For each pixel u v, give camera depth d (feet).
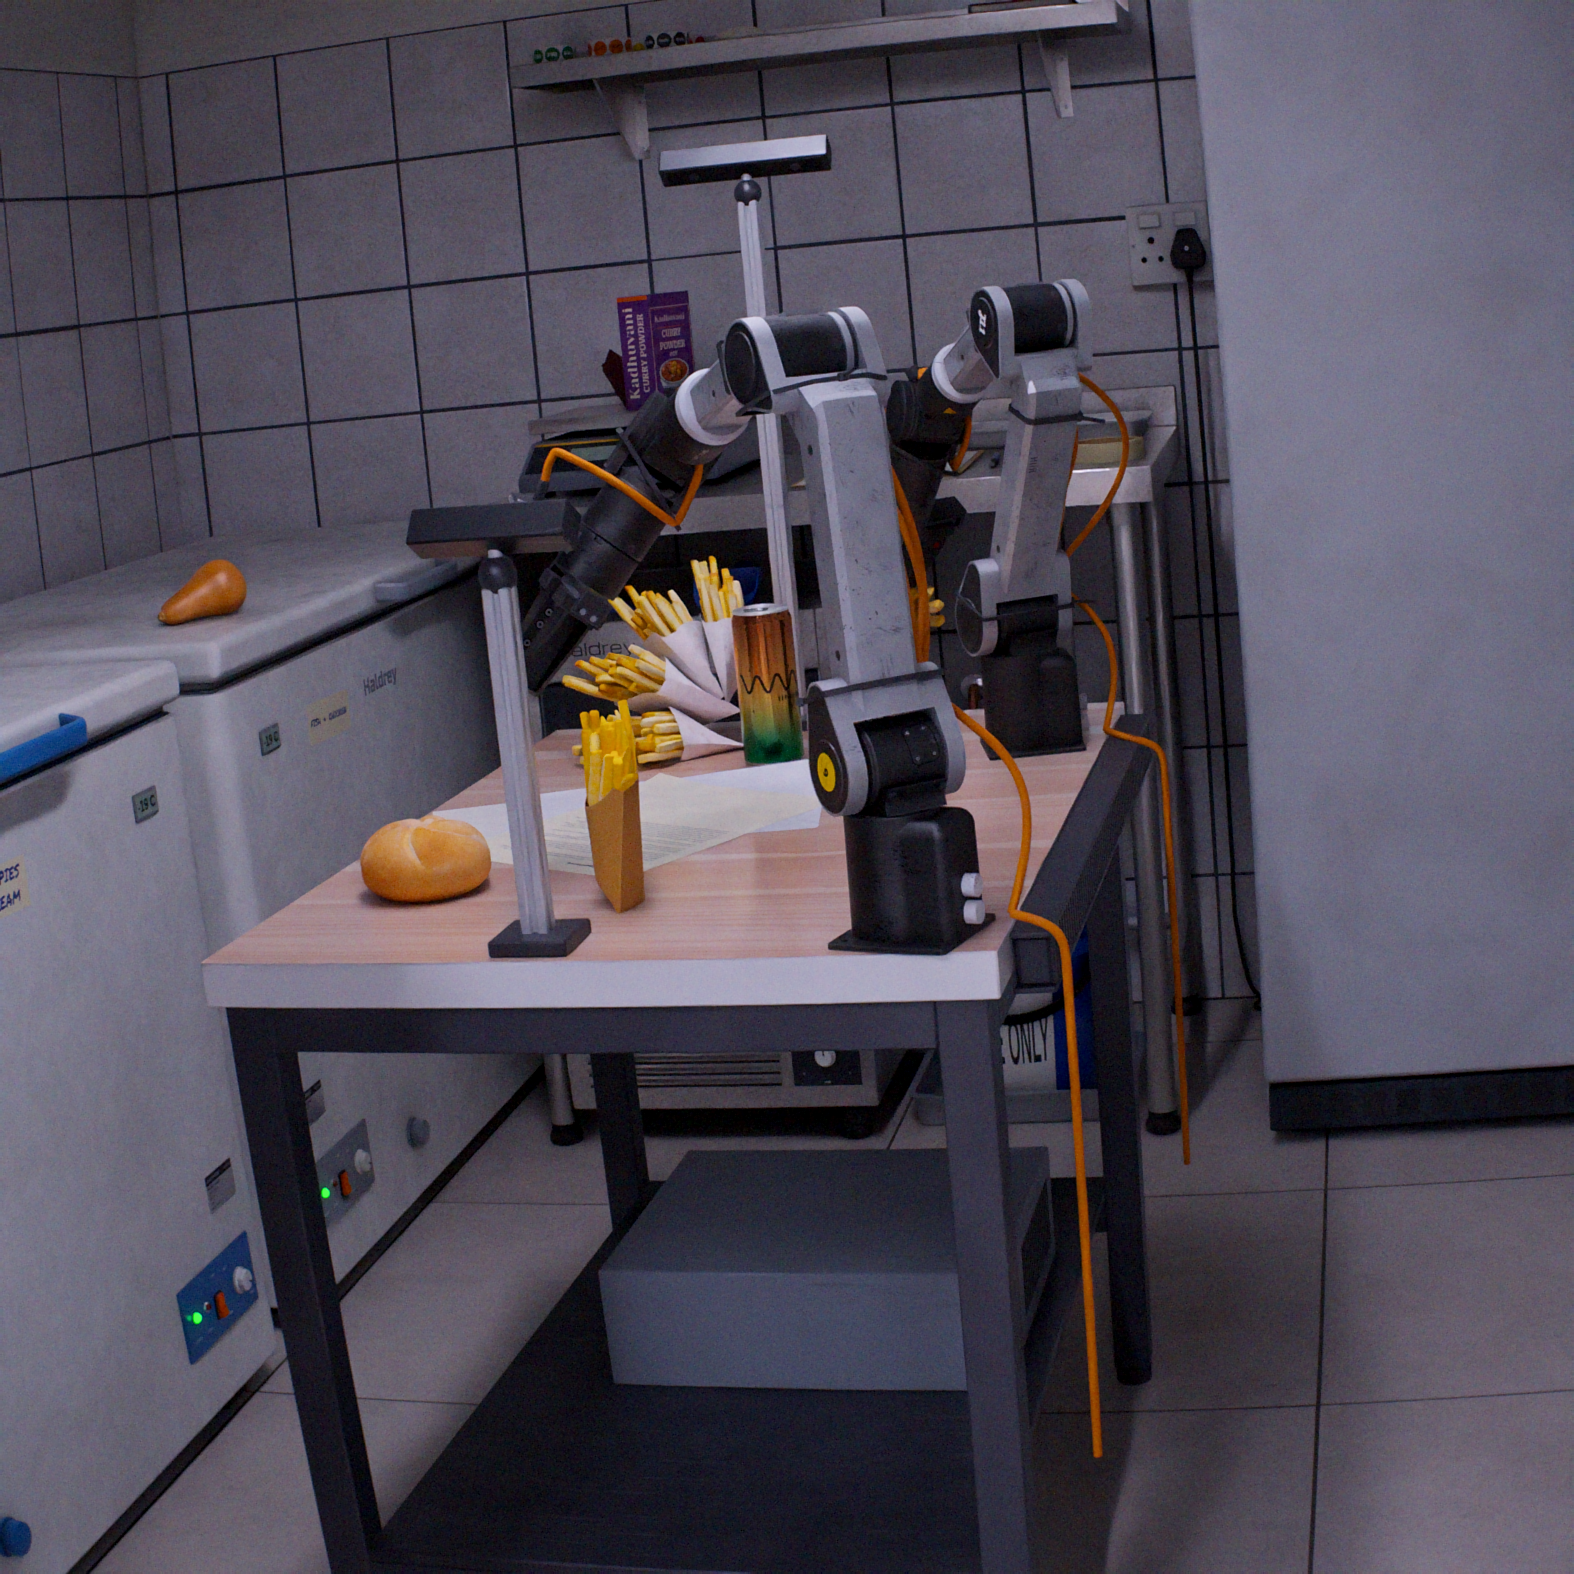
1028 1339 7.108
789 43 11.452
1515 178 9.596
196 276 13.051
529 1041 5.740
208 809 8.994
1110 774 7.111
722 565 12.402
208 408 13.153
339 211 12.836
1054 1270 7.597
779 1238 7.125
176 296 13.092
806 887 6.132
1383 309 9.784
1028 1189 7.327
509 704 5.703
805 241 12.387
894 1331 6.818
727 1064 11.044
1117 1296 8.285
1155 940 10.625
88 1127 7.679
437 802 11.041
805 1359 6.891
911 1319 6.801
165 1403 7.967
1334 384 9.870
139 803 8.226
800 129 12.302
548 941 5.692
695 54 11.546
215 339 13.085
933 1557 5.864
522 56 12.517
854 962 5.503
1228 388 9.959
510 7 12.496
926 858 5.462
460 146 12.654
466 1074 11.131
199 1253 8.359
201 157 12.943
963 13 12.040
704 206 12.457
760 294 7.998
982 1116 5.532
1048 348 7.100
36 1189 7.305
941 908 5.465
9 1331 7.033
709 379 5.970
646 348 11.383
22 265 11.656
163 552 12.481
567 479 11.169
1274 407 9.932
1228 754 12.373
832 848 6.508
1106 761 7.288
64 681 8.245
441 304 12.805
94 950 7.839
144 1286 7.929
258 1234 9.249
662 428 6.215
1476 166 9.620
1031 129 12.081
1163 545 12.047
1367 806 10.107
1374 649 10.003
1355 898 10.176
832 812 5.522
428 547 5.678
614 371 11.856
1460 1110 10.265
